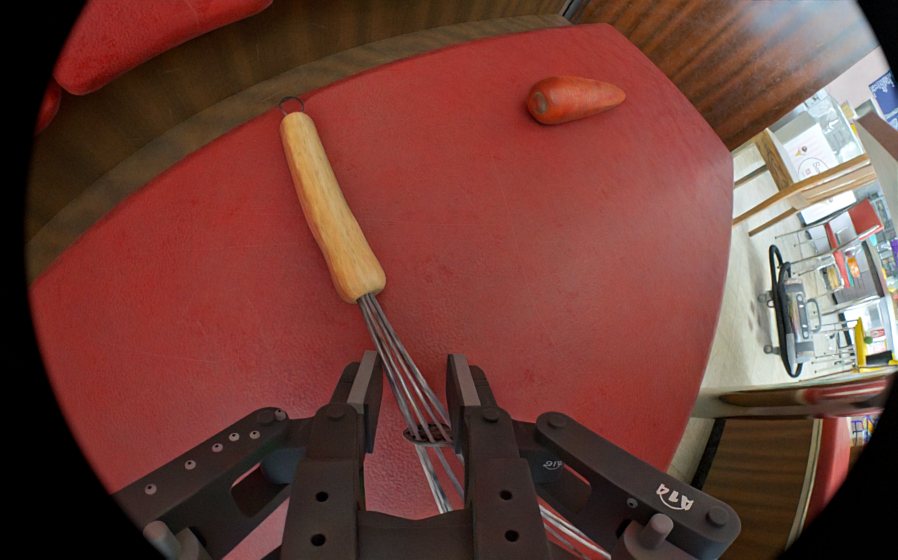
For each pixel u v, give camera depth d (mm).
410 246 148
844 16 204
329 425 59
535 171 200
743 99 479
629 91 327
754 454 484
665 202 250
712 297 225
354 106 171
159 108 149
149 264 93
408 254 146
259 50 192
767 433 498
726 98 509
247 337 103
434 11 310
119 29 60
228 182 125
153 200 104
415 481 102
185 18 86
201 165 121
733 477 481
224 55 168
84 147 104
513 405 132
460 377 93
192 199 114
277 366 104
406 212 154
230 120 195
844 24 213
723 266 254
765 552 234
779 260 1112
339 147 156
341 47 263
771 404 318
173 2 75
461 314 143
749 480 433
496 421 69
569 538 106
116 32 60
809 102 2589
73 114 83
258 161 135
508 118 213
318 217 112
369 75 187
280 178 136
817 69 309
